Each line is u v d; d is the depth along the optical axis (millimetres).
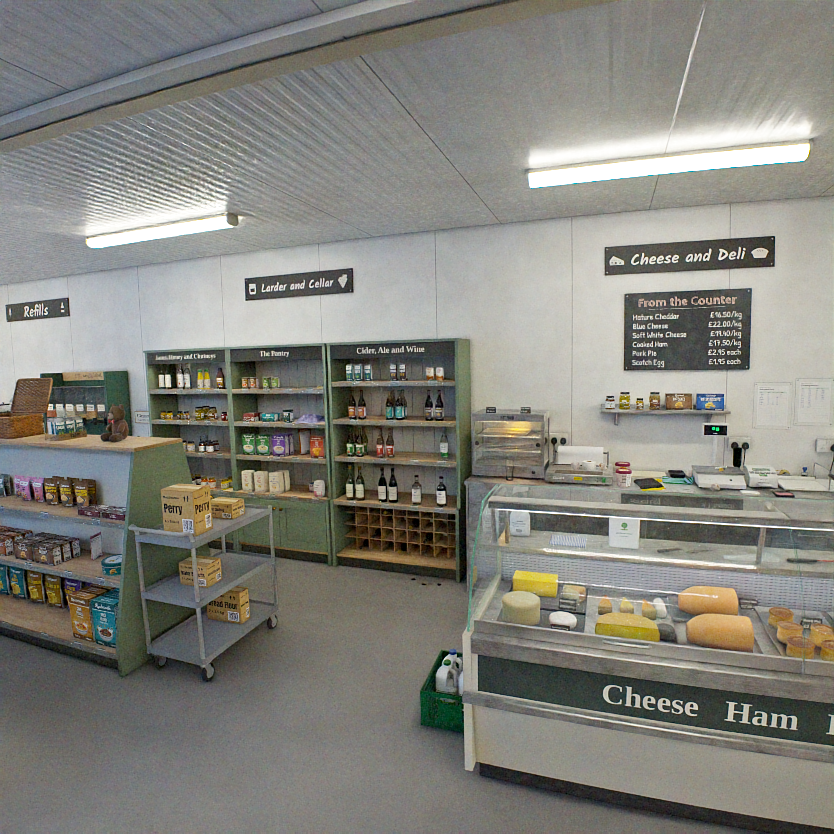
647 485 3645
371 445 4987
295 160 2872
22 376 6587
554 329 4332
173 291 5602
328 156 2831
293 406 5229
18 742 2484
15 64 1784
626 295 4101
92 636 3194
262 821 2062
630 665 1876
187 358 5144
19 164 2705
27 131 2318
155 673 3113
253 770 2342
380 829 2023
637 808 2072
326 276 4954
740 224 3795
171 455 3440
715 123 2453
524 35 1763
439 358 4672
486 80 2067
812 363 3736
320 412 5133
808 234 3654
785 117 2366
